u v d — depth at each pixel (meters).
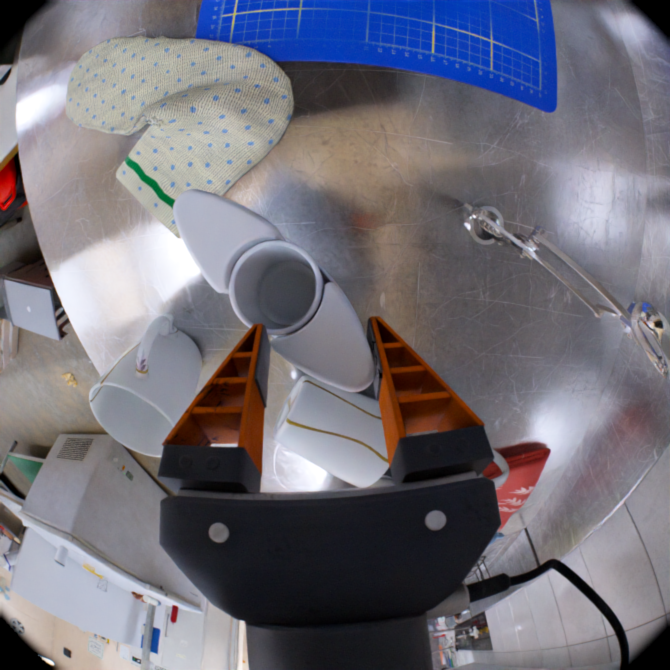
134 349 0.224
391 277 0.259
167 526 0.067
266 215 0.228
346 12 0.141
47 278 0.914
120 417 0.232
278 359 0.296
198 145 0.186
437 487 0.078
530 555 0.571
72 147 0.171
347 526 0.070
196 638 2.164
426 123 0.194
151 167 0.190
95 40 0.116
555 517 0.489
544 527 0.532
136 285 0.248
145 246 0.231
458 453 0.087
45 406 1.558
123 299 0.254
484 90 0.176
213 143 0.187
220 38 0.146
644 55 0.090
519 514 0.559
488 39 0.148
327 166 0.211
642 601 0.153
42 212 0.196
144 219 0.219
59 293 0.243
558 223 0.234
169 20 0.127
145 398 0.187
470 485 0.077
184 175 0.198
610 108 0.163
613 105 0.160
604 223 0.230
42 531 0.948
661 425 0.226
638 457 0.266
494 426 0.369
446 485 0.078
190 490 0.086
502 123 0.190
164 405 0.198
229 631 2.748
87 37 0.109
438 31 0.149
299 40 0.154
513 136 0.195
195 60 0.148
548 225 0.235
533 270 0.258
